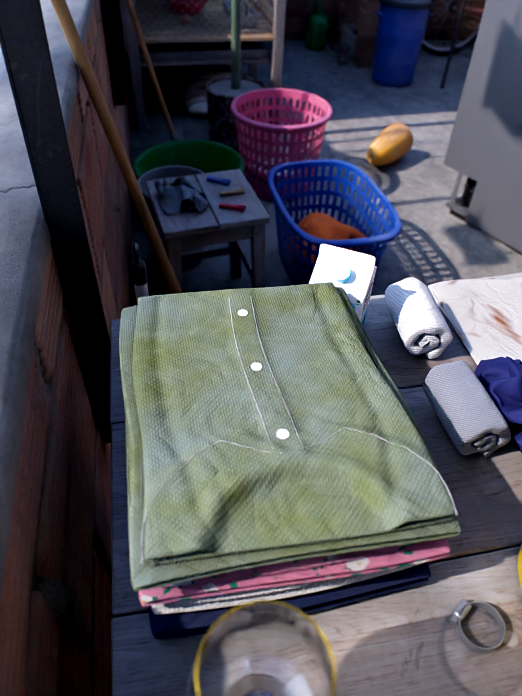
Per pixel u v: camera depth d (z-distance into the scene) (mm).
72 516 573
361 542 359
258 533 354
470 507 493
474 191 2219
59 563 496
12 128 719
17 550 379
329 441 401
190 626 391
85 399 724
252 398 431
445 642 411
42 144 520
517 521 485
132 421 426
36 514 441
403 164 2699
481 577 448
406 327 596
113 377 589
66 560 517
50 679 417
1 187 609
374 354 489
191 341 477
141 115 2800
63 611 463
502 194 2124
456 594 437
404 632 416
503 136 2016
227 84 2655
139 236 2176
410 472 383
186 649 402
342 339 488
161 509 355
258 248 1605
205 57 2706
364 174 1976
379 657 402
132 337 493
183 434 405
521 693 386
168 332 485
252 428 412
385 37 3279
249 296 522
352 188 2048
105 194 1277
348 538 360
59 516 515
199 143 2375
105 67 1612
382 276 2050
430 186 2553
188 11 2853
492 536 474
